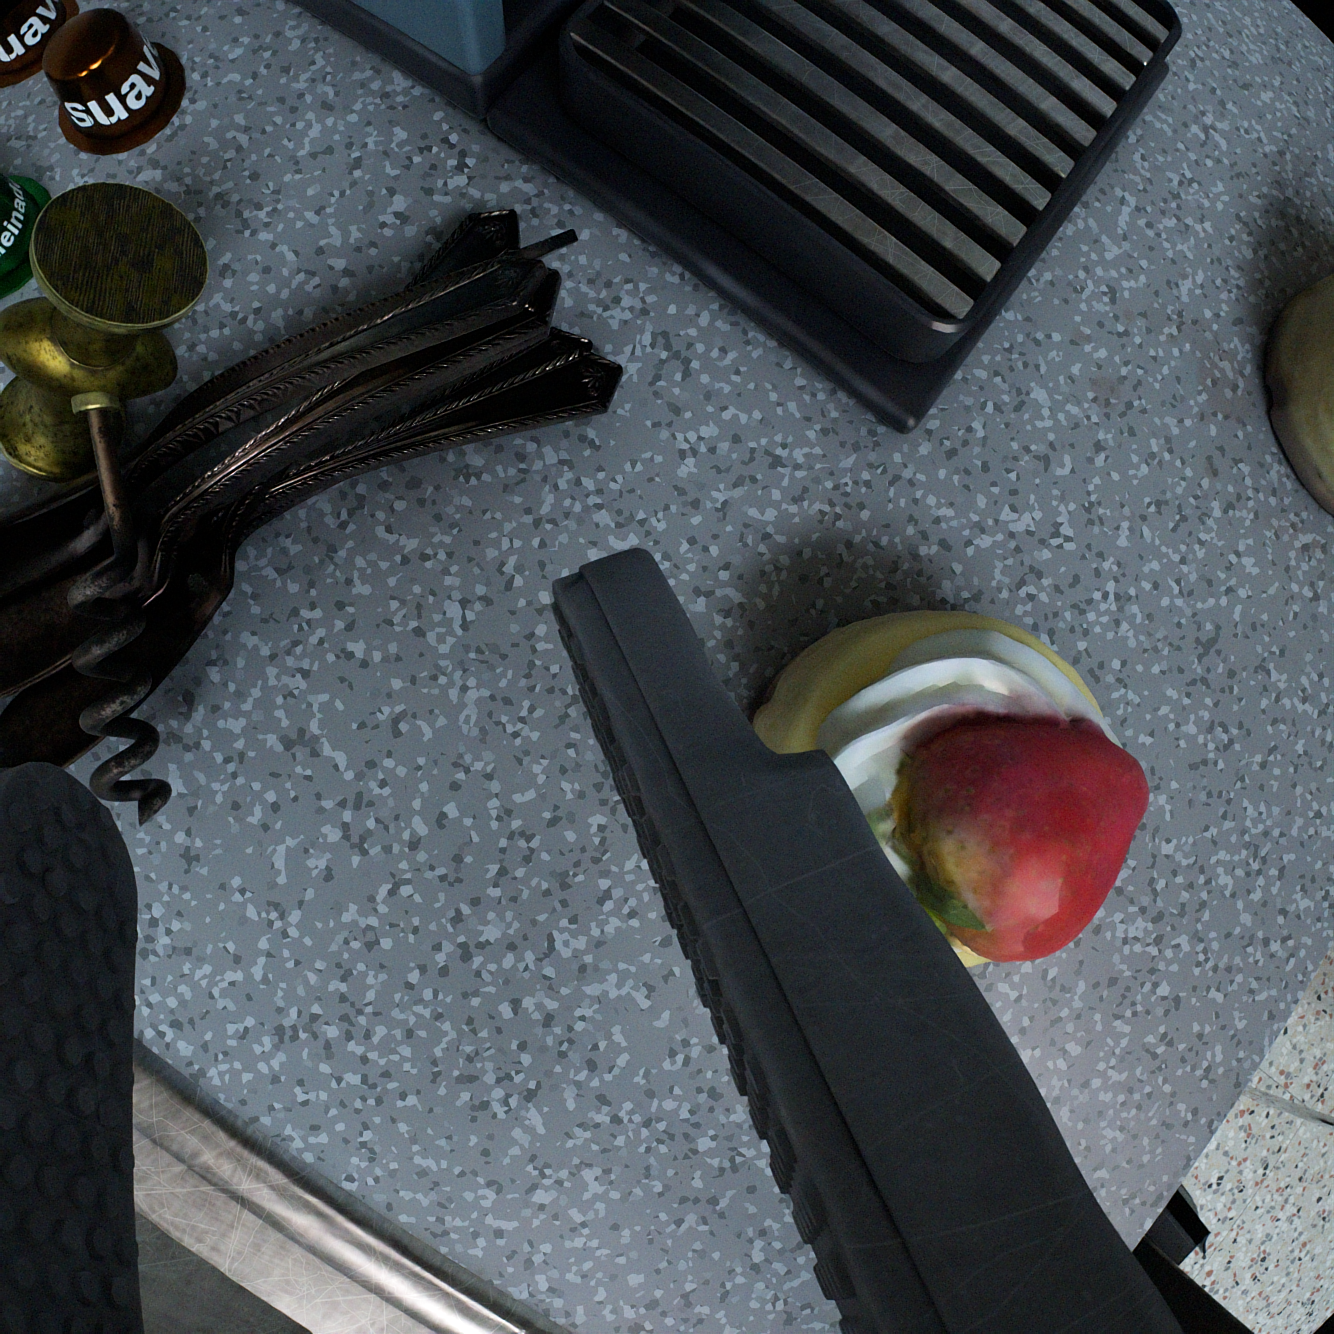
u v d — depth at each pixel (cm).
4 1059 5.9
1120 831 13.3
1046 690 14.7
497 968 18.4
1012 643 15.0
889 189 16.3
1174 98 20.9
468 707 18.5
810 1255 18.8
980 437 19.9
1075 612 20.0
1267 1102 106.9
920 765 14.2
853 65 16.4
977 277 16.6
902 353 17.8
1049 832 12.7
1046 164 16.8
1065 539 20.0
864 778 14.5
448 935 18.3
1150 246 20.6
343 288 18.6
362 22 17.2
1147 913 19.9
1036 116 18.7
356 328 14.6
